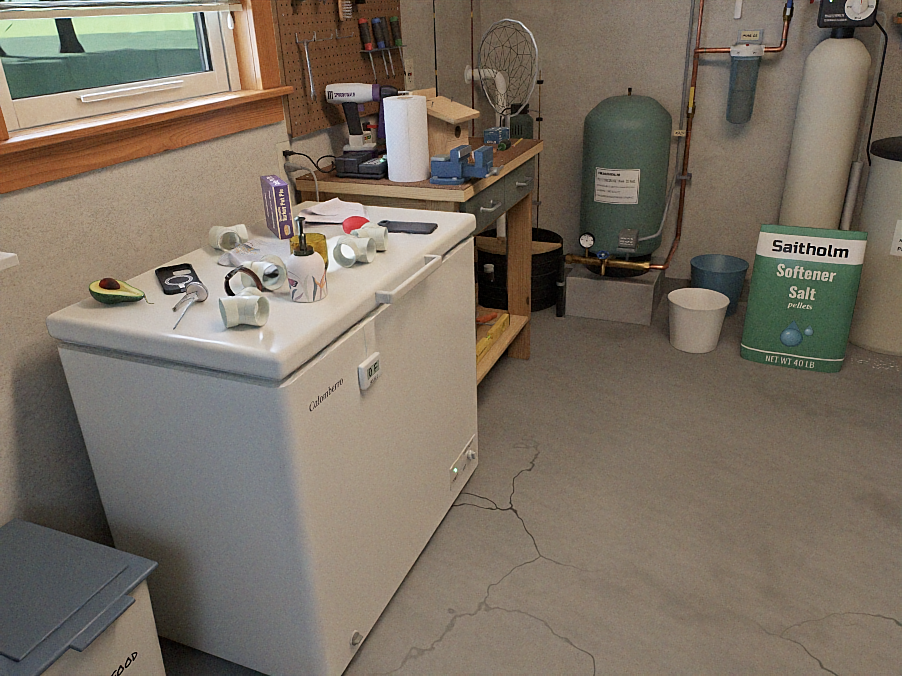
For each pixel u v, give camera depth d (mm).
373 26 2532
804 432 2494
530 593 1864
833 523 2068
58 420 1594
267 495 1378
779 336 2882
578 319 3428
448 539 2061
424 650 1712
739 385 2805
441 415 1969
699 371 2919
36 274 1498
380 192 2154
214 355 1281
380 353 1580
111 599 1273
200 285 1439
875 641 1692
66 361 1451
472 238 2008
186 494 1474
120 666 1325
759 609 1790
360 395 1521
